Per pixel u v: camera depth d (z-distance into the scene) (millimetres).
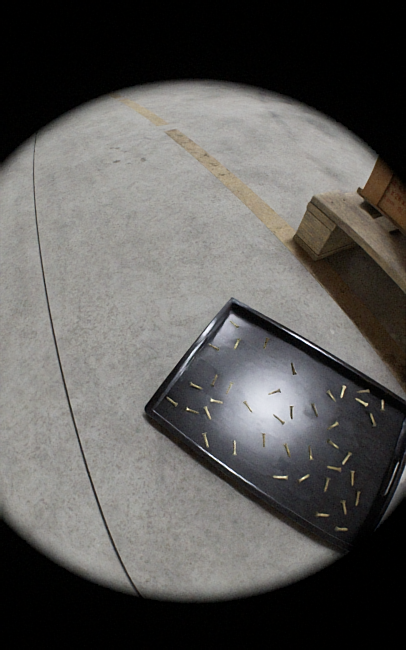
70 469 379
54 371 460
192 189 741
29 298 544
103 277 569
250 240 626
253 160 843
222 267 582
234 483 371
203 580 304
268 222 662
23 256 612
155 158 850
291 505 342
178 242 623
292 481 359
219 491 366
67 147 953
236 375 441
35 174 842
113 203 711
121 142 939
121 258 598
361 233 447
